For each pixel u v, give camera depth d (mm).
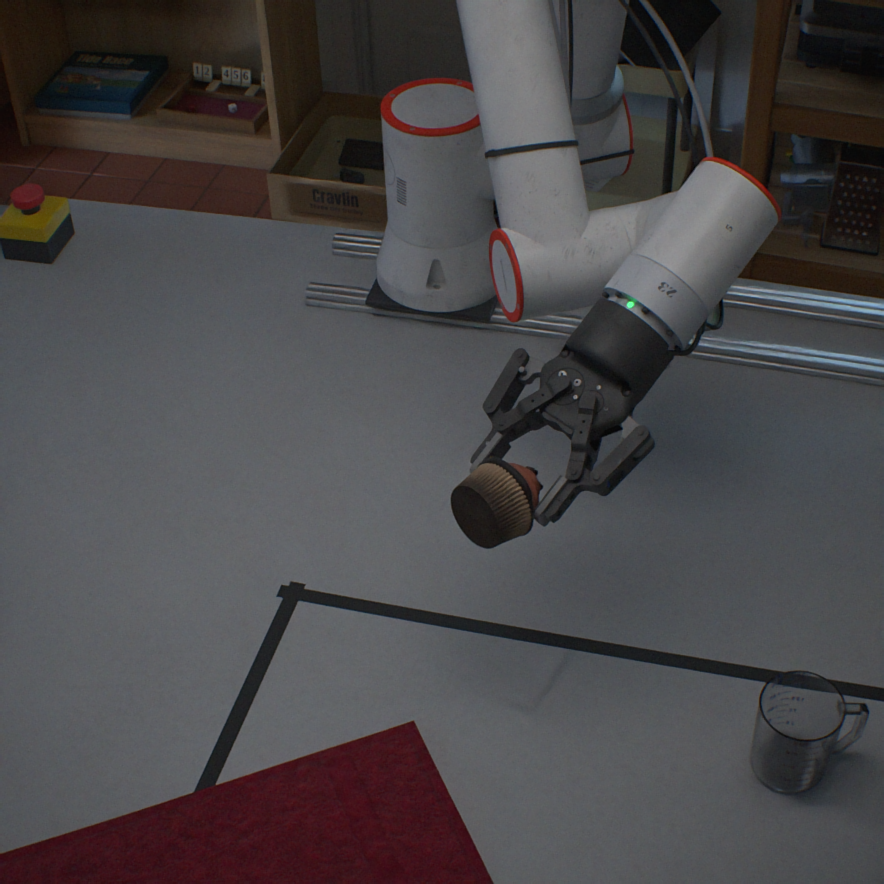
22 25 3353
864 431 1430
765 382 1490
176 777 1164
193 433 1469
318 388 1511
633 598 1284
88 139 3448
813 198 2782
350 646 1258
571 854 1097
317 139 3340
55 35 3513
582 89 1414
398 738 1179
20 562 1346
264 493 1401
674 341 1109
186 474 1425
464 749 1174
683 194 1110
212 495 1402
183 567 1334
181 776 1164
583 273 1175
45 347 1584
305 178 3099
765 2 2343
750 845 1093
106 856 1105
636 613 1271
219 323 1600
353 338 1570
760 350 1496
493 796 1139
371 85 3482
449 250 1518
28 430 1483
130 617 1292
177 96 3416
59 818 1137
